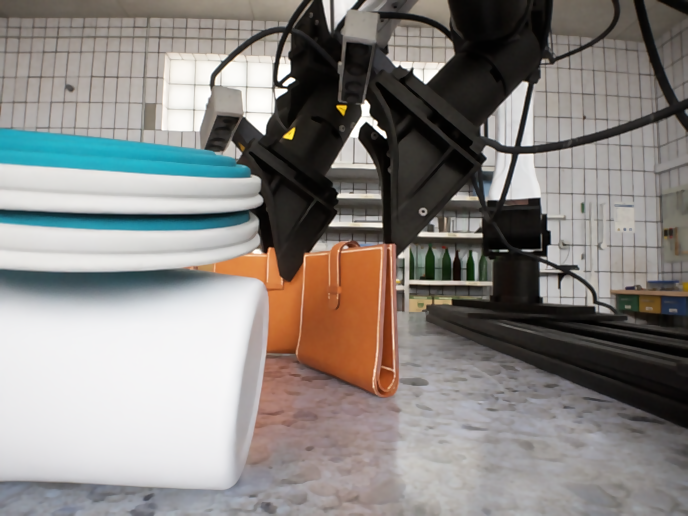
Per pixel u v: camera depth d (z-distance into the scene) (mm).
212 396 131
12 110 4294
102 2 4121
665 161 4415
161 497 151
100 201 108
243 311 144
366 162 4401
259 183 161
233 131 433
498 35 341
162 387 130
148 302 140
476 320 562
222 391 132
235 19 4426
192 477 138
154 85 4359
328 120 458
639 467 179
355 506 148
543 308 568
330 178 4342
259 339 179
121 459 132
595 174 4480
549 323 520
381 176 388
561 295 4401
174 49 4385
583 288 4413
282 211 426
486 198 3835
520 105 613
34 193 101
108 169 111
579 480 168
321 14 454
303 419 239
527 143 610
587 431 226
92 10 4247
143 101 4327
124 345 132
